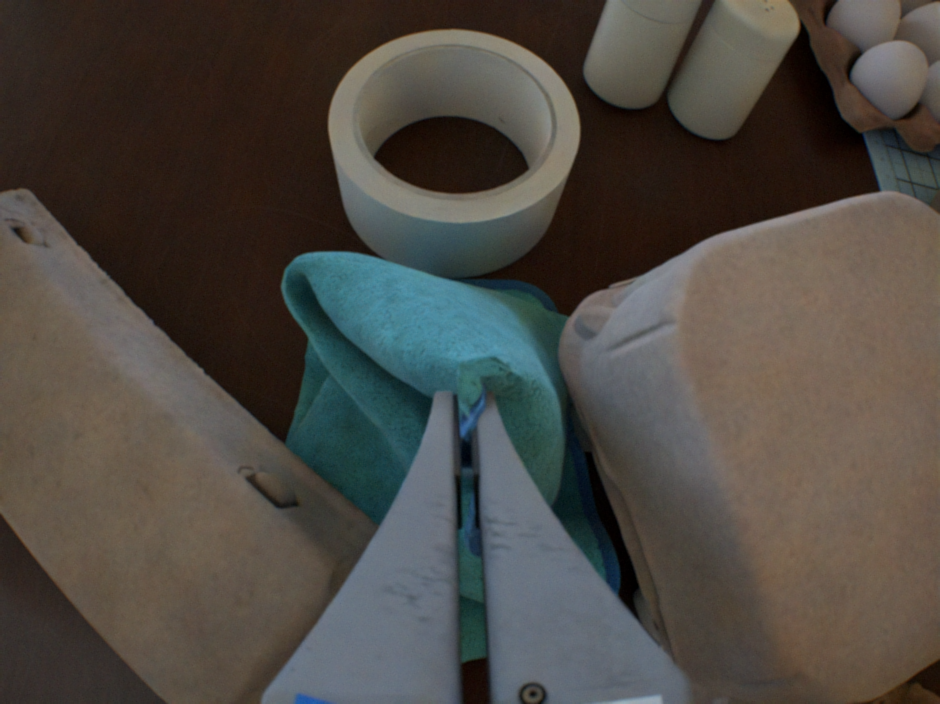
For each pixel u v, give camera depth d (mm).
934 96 285
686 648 167
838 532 136
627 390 170
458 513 119
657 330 157
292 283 200
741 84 257
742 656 141
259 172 282
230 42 308
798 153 307
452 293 177
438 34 253
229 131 289
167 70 301
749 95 264
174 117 291
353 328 173
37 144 284
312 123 292
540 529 98
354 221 265
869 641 127
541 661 77
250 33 310
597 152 295
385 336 160
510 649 79
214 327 259
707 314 151
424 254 251
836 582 132
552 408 150
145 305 260
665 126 304
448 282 199
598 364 186
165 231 271
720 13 234
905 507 138
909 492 139
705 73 264
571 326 205
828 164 307
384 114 272
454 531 101
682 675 73
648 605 182
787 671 127
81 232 269
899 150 314
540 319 243
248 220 275
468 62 259
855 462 141
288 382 254
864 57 286
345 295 179
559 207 285
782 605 130
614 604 85
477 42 252
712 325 150
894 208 167
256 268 268
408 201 226
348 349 201
